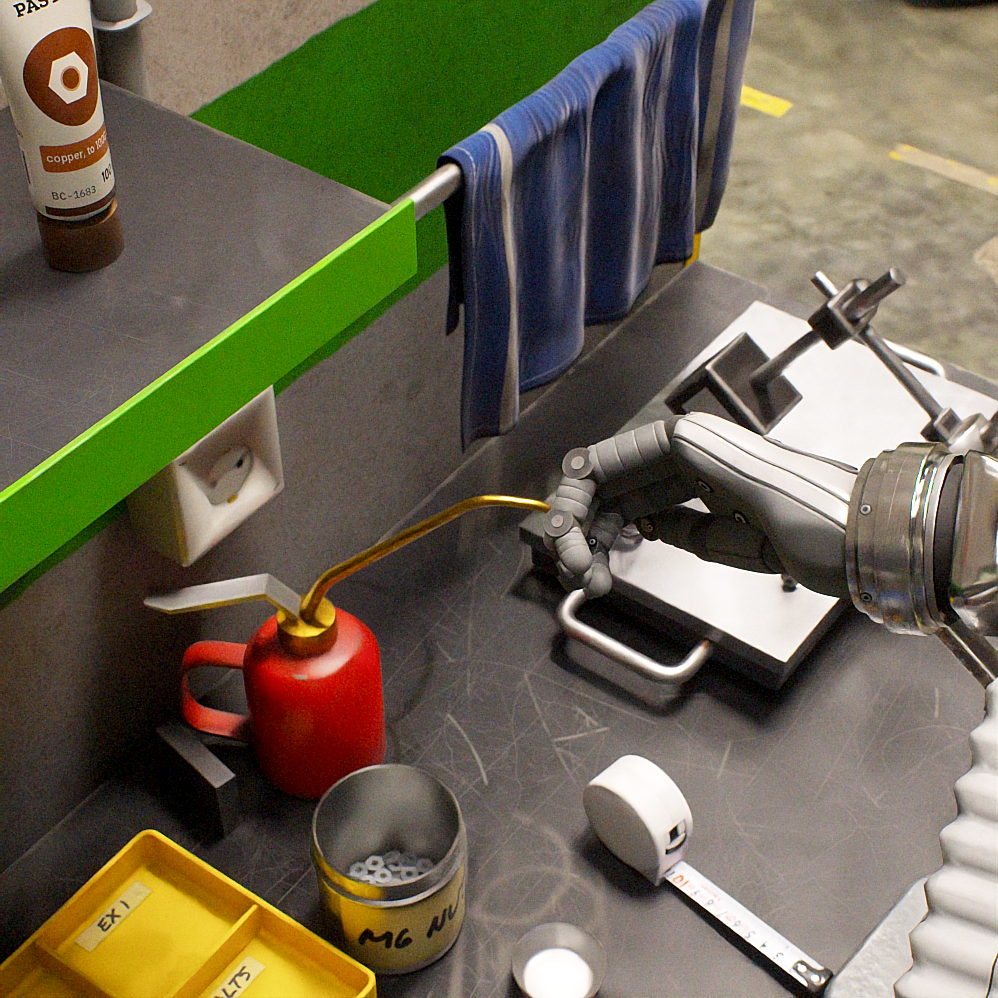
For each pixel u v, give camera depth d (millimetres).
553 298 1152
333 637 1041
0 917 1036
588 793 1049
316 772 1073
